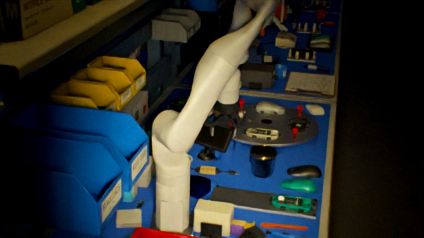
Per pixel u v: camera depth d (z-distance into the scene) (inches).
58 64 36.33
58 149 48.43
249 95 104.07
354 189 143.95
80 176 48.97
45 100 56.84
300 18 160.21
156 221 64.42
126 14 44.97
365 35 282.96
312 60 123.29
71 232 63.40
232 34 58.66
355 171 152.71
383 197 140.74
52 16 37.66
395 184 146.84
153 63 100.70
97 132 54.82
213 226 62.94
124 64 69.04
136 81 65.82
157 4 54.99
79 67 65.58
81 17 40.18
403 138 172.78
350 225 129.11
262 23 58.51
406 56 251.76
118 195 47.35
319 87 108.31
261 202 69.67
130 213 66.07
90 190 49.29
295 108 98.69
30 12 34.84
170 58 101.84
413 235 126.15
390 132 176.57
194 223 63.54
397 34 286.25
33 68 31.69
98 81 65.33
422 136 174.48
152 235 59.33
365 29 293.93
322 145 85.51
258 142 82.89
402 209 135.90
